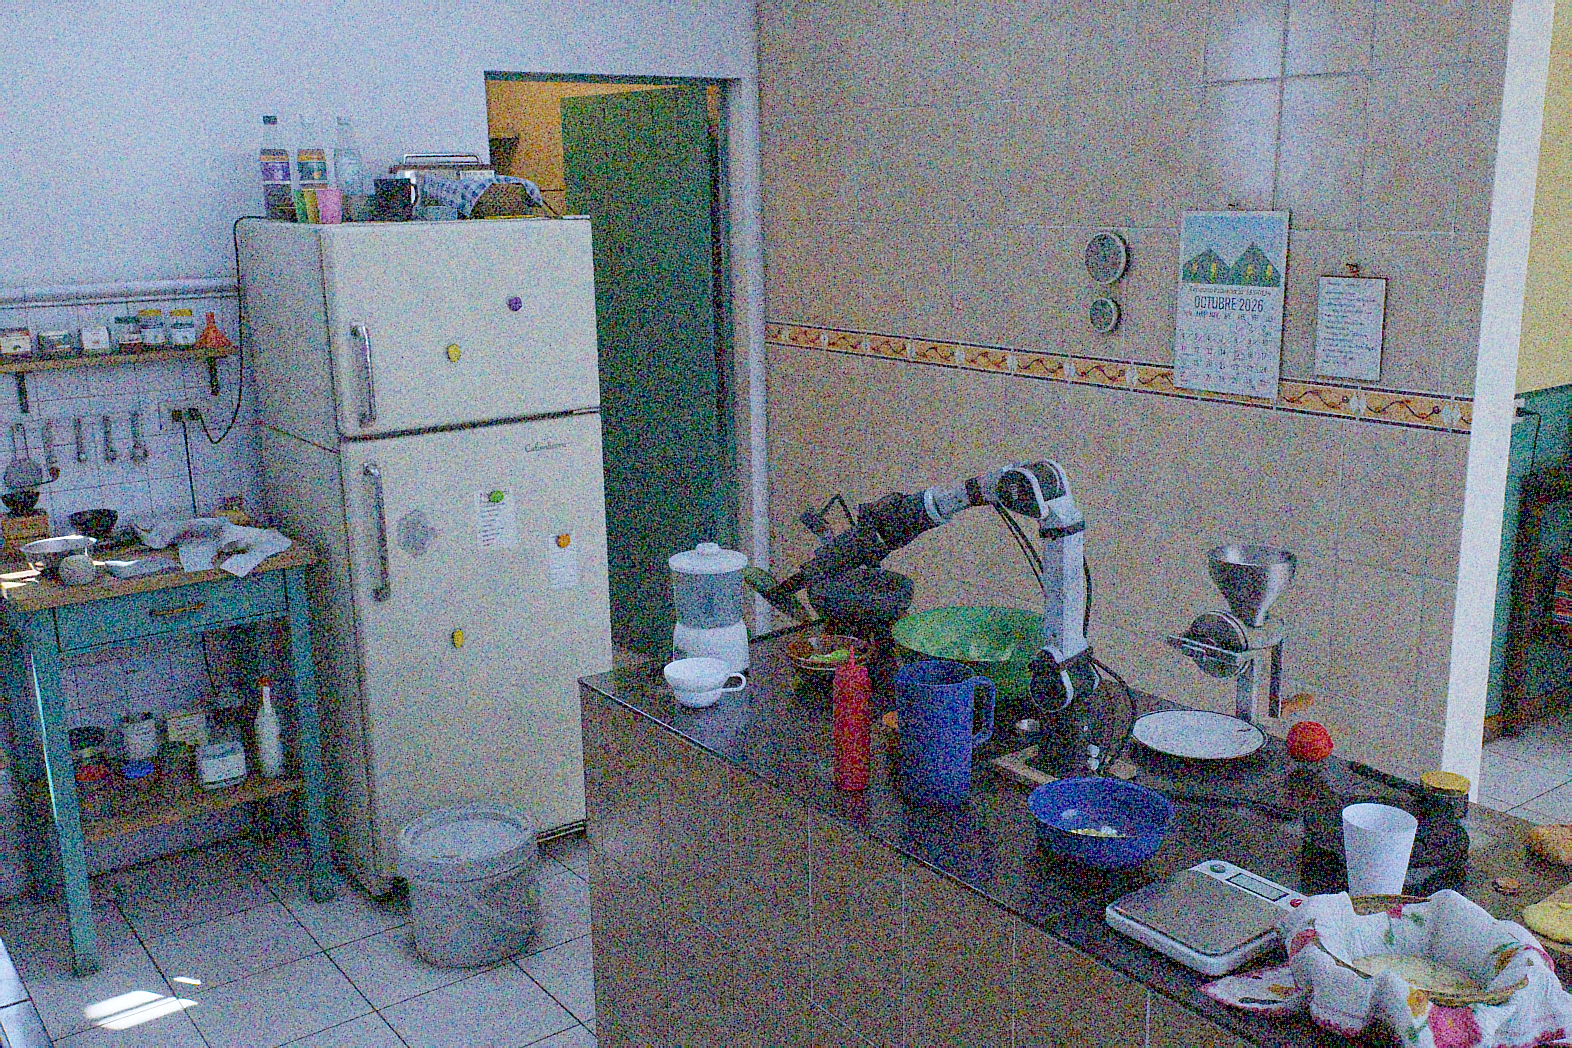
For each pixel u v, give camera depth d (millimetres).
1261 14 3140
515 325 3440
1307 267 3138
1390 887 1712
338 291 3182
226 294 3730
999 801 2044
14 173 3426
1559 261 4278
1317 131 3074
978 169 3871
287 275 3395
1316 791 1974
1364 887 1721
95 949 3322
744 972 2274
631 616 5448
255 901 3636
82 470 3610
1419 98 2891
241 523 3629
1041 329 3775
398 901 3616
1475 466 2941
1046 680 2066
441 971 3294
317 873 3602
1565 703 4761
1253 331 3259
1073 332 3690
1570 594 4428
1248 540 3363
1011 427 3914
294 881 3734
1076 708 2083
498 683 3575
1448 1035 1402
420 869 3244
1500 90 2767
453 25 3975
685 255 4846
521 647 3596
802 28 4367
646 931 2517
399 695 3426
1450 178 2865
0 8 3357
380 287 3234
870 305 4305
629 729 2459
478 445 3436
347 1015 3132
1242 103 3207
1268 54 3140
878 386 4330
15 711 3544
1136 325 3527
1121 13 3430
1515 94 2790
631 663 5341
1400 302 2983
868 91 4173
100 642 3215
